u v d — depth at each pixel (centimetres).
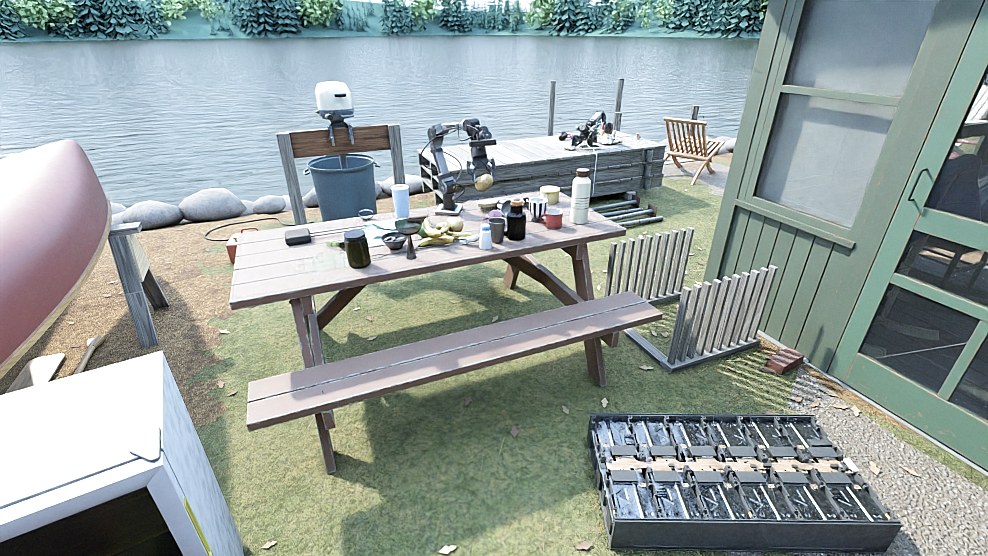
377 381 180.3
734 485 172.6
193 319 299.5
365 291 330.4
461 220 228.3
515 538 170.1
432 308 309.9
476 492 187.1
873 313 222.2
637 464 182.1
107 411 108.6
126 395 113.3
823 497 168.7
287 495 186.3
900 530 172.0
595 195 482.6
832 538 161.1
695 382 244.1
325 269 197.3
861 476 192.6
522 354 197.8
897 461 199.2
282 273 194.6
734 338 266.0
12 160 254.6
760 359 260.6
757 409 226.5
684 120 530.2
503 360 195.0
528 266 264.3
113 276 352.7
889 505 180.9
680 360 252.8
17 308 161.0
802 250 250.7
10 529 85.1
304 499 184.7
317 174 371.5
